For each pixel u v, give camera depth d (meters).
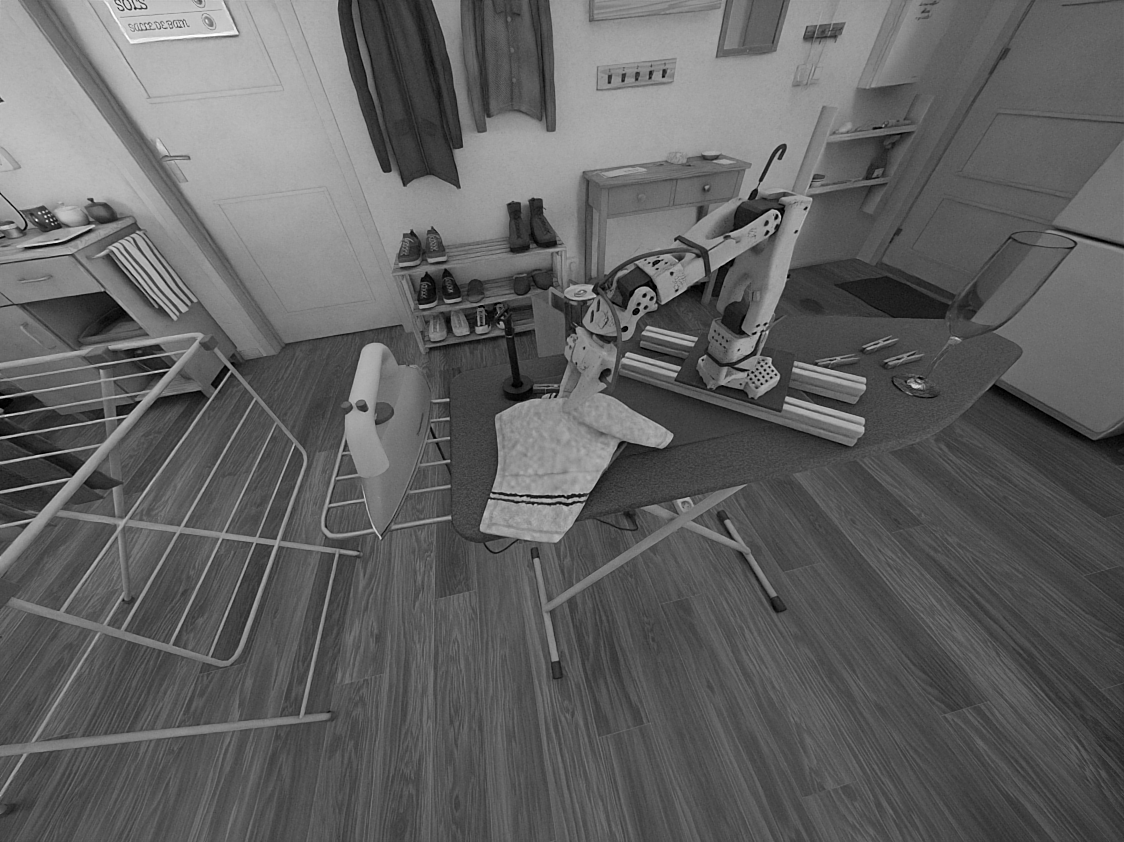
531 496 0.452
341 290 2.273
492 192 1.976
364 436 0.414
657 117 1.890
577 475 0.432
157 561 1.369
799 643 1.040
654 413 0.546
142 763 0.956
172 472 1.688
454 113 1.633
